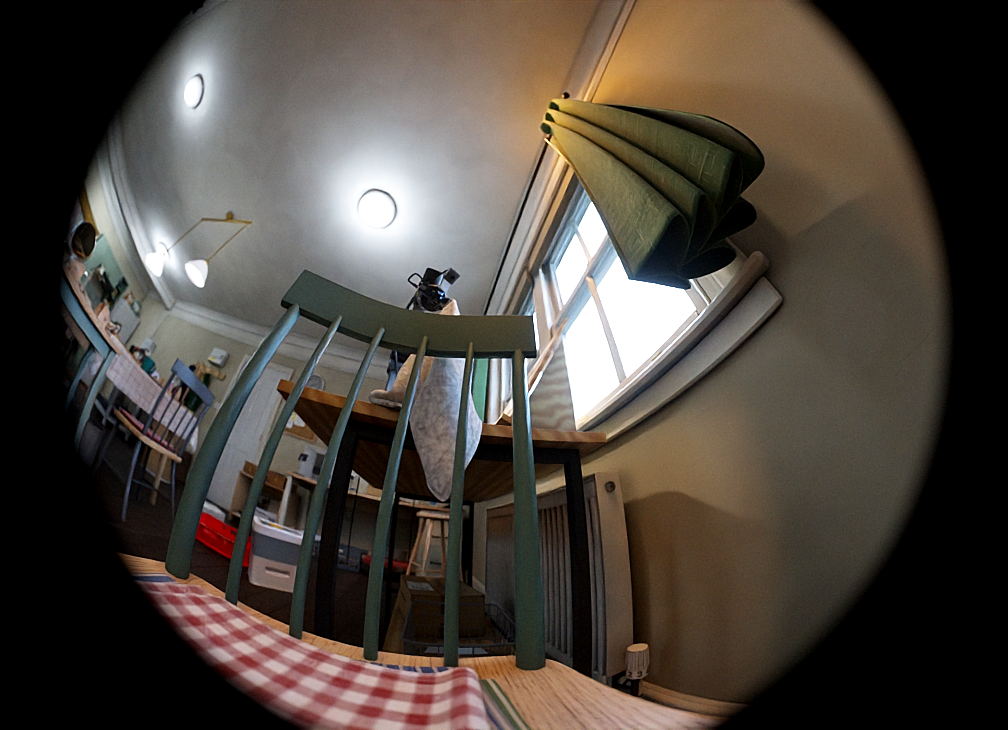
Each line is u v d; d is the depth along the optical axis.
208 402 0.848
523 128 1.479
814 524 0.112
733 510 0.246
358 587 1.037
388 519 0.186
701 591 0.214
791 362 0.229
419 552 1.640
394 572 1.453
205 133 0.910
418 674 0.063
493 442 0.430
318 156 1.470
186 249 1.746
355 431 0.373
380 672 0.055
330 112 1.232
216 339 2.508
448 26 0.903
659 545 0.349
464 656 0.283
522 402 0.319
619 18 0.739
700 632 0.158
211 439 0.138
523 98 1.317
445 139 1.524
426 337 0.395
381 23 0.805
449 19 0.863
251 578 0.468
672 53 0.439
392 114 1.341
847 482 0.094
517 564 0.174
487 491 0.909
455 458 0.255
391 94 1.229
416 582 0.576
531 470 0.250
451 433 0.330
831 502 0.104
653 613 0.265
